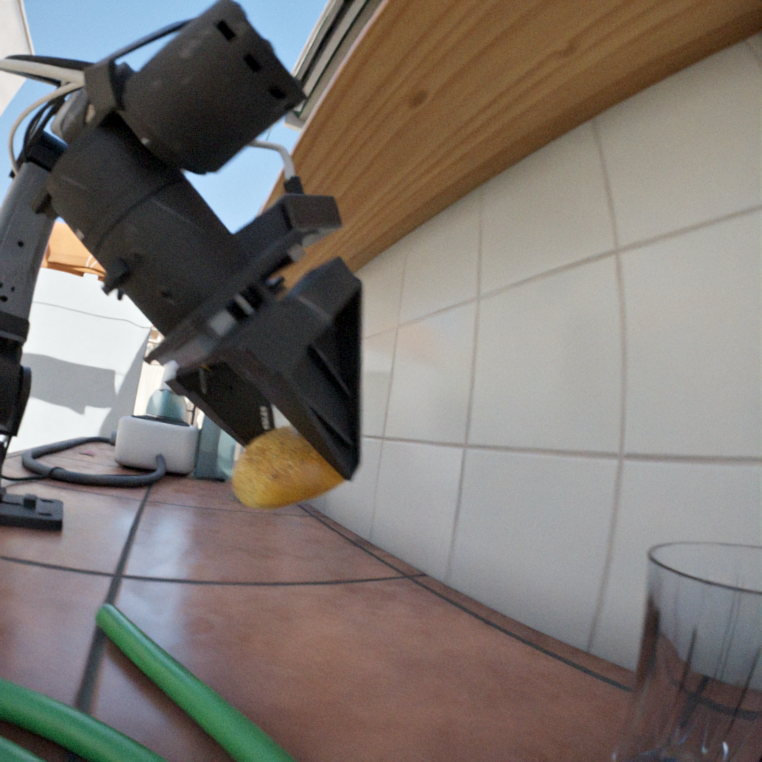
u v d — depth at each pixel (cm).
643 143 20.6
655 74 18.3
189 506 45.5
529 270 30.2
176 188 14.0
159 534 31.7
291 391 14.3
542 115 26.3
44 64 9.8
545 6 16.3
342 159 37.0
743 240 14.6
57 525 24.6
